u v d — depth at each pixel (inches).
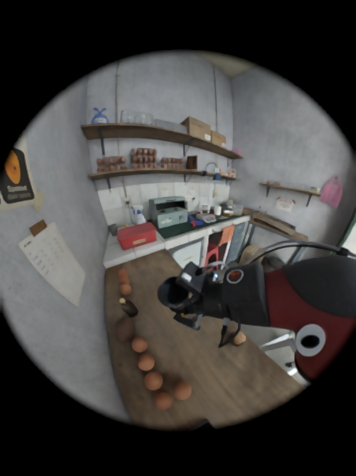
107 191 28.86
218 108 30.59
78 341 4.41
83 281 9.53
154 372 5.08
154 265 20.25
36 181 3.98
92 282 11.80
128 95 14.78
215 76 17.94
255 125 30.84
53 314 3.67
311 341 2.28
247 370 5.14
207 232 33.17
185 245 29.78
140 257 22.57
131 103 17.09
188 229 31.80
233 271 4.93
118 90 12.17
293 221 36.06
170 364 6.54
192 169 36.69
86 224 15.50
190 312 7.52
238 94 25.06
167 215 31.82
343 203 14.58
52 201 6.53
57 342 2.69
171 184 40.88
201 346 8.13
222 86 22.76
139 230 24.36
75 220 11.54
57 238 6.86
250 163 44.16
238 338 7.57
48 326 2.77
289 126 19.43
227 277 4.85
